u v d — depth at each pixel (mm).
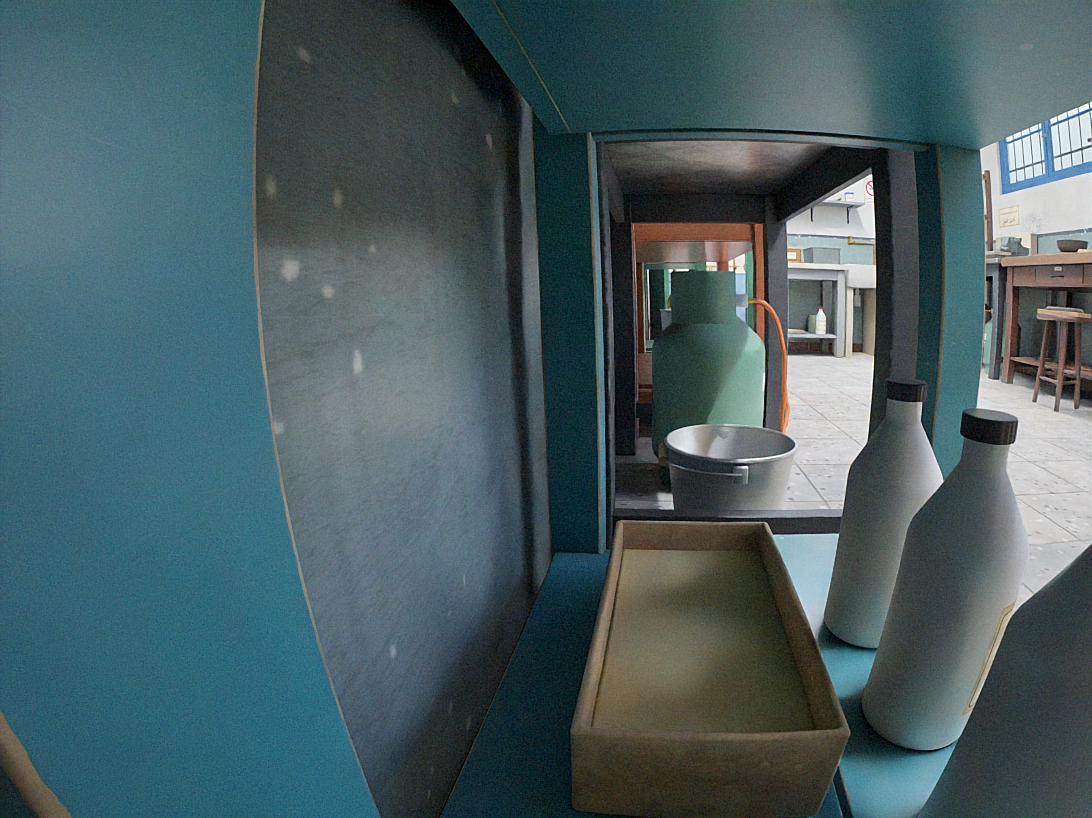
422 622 357
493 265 519
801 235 4366
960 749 188
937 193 463
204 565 67
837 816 238
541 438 747
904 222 593
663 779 254
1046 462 1262
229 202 70
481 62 453
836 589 421
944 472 524
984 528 240
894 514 364
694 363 1204
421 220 352
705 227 1639
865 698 319
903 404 370
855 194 4152
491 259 512
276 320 211
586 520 631
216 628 68
